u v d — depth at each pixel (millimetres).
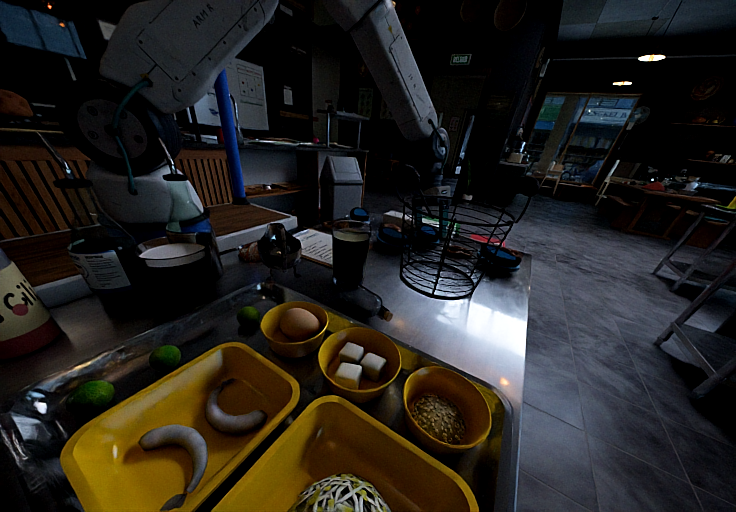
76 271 370
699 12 4685
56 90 2633
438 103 8601
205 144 1696
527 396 1242
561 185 7772
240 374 272
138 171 416
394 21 471
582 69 6595
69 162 1242
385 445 208
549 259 2953
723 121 5795
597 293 2308
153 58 368
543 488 904
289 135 5209
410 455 198
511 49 4275
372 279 506
